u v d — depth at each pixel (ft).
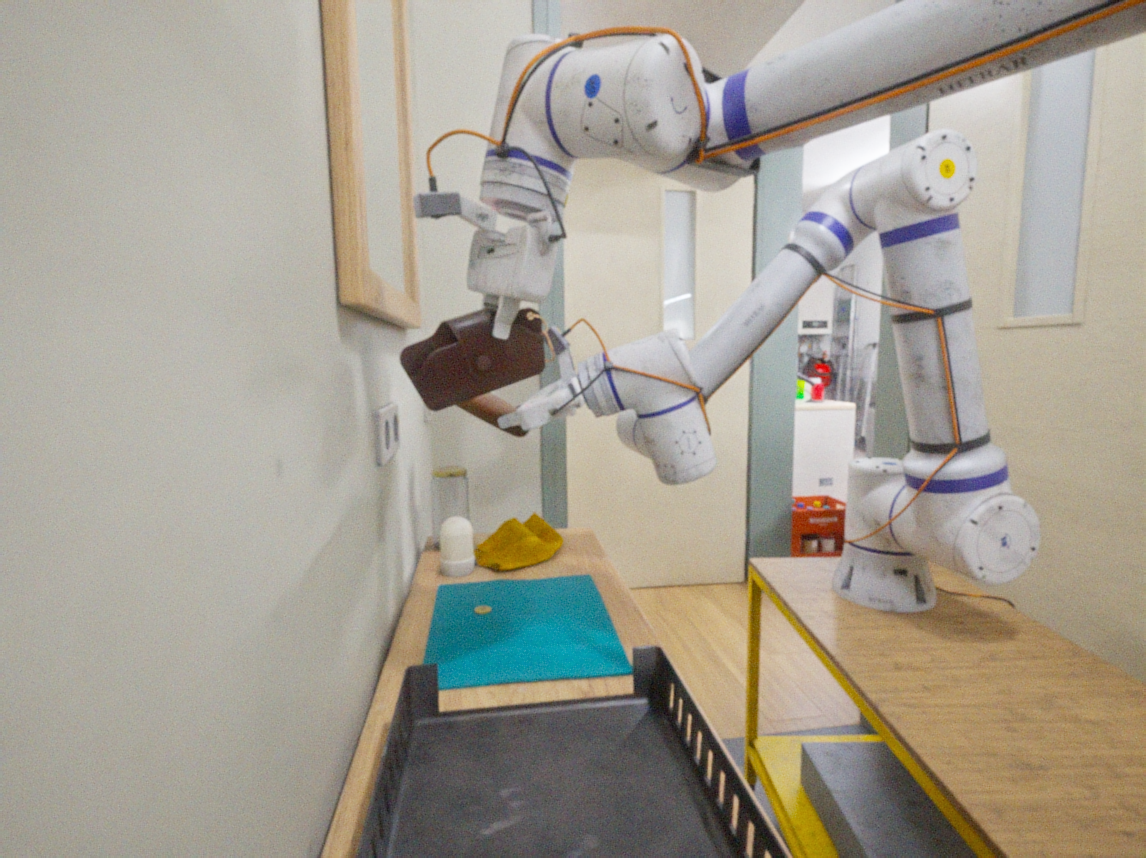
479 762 1.669
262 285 1.242
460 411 4.724
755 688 5.017
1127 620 3.433
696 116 1.870
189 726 0.894
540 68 1.961
